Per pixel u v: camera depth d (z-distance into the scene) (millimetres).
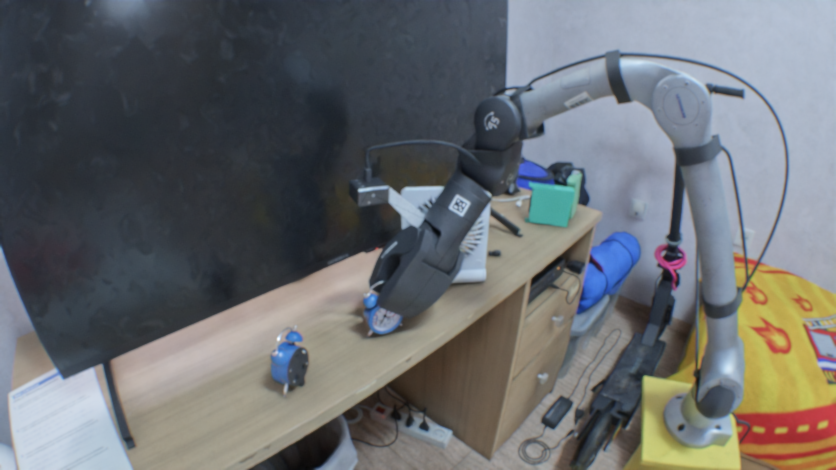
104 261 371
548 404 1281
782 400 570
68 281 338
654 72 347
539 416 1234
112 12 289
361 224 663
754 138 1093
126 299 403
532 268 750
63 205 316
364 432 1196
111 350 397
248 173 488
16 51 211
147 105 362
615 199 1653
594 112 1595
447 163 778
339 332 578
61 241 322
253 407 434
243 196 492
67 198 318
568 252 1116
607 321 1699
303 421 421
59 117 285
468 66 734
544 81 1650
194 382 461
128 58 326
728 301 344
